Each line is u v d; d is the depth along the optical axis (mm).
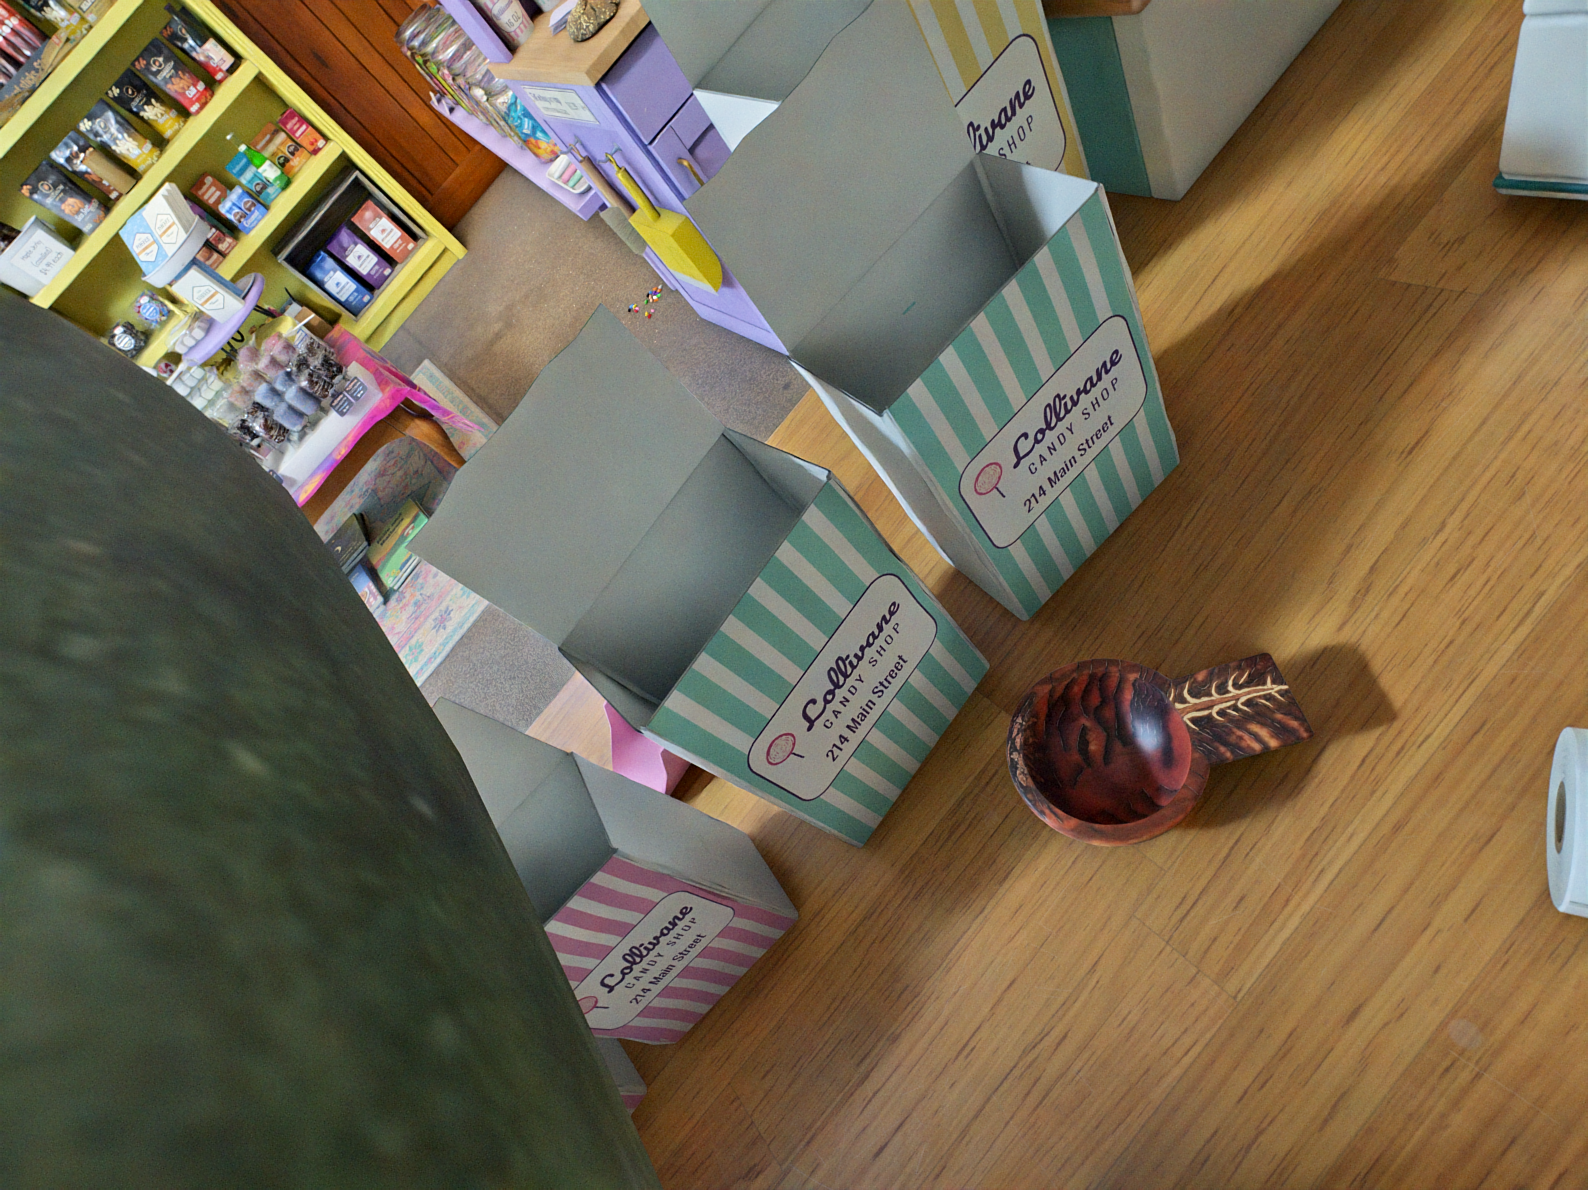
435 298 3686
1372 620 313
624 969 326
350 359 2597
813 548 281
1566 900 228
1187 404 397
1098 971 306
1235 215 435
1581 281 332
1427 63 417
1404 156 399
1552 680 277
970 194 325
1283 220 418
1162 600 359
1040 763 328
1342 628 317
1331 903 280
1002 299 275
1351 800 290
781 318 309
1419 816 278
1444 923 263
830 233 300
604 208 2327
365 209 3607
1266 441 368
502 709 2074
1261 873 294
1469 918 261
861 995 347
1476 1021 249
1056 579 383
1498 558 301
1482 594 299
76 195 2994
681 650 350
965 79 368
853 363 339
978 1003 322
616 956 319
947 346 275
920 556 439
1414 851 275
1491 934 256
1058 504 351
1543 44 302
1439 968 259
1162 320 428
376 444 2379
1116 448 352
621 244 2955
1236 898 294
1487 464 318
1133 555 376
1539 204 355
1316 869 286
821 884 381
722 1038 371
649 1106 374
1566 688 275
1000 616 397
